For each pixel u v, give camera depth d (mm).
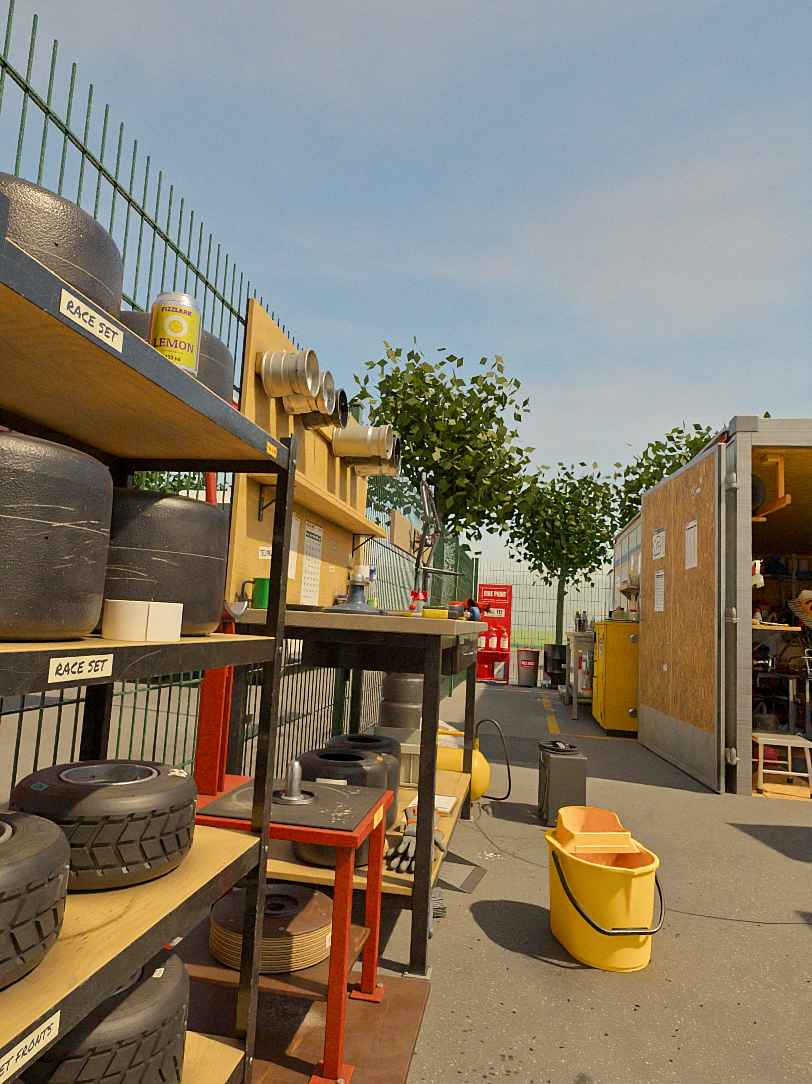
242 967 1203
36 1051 645
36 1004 666
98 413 1045
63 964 742
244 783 1628
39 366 849
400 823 2252
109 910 879
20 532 677
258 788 1235
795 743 3889
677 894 2309
